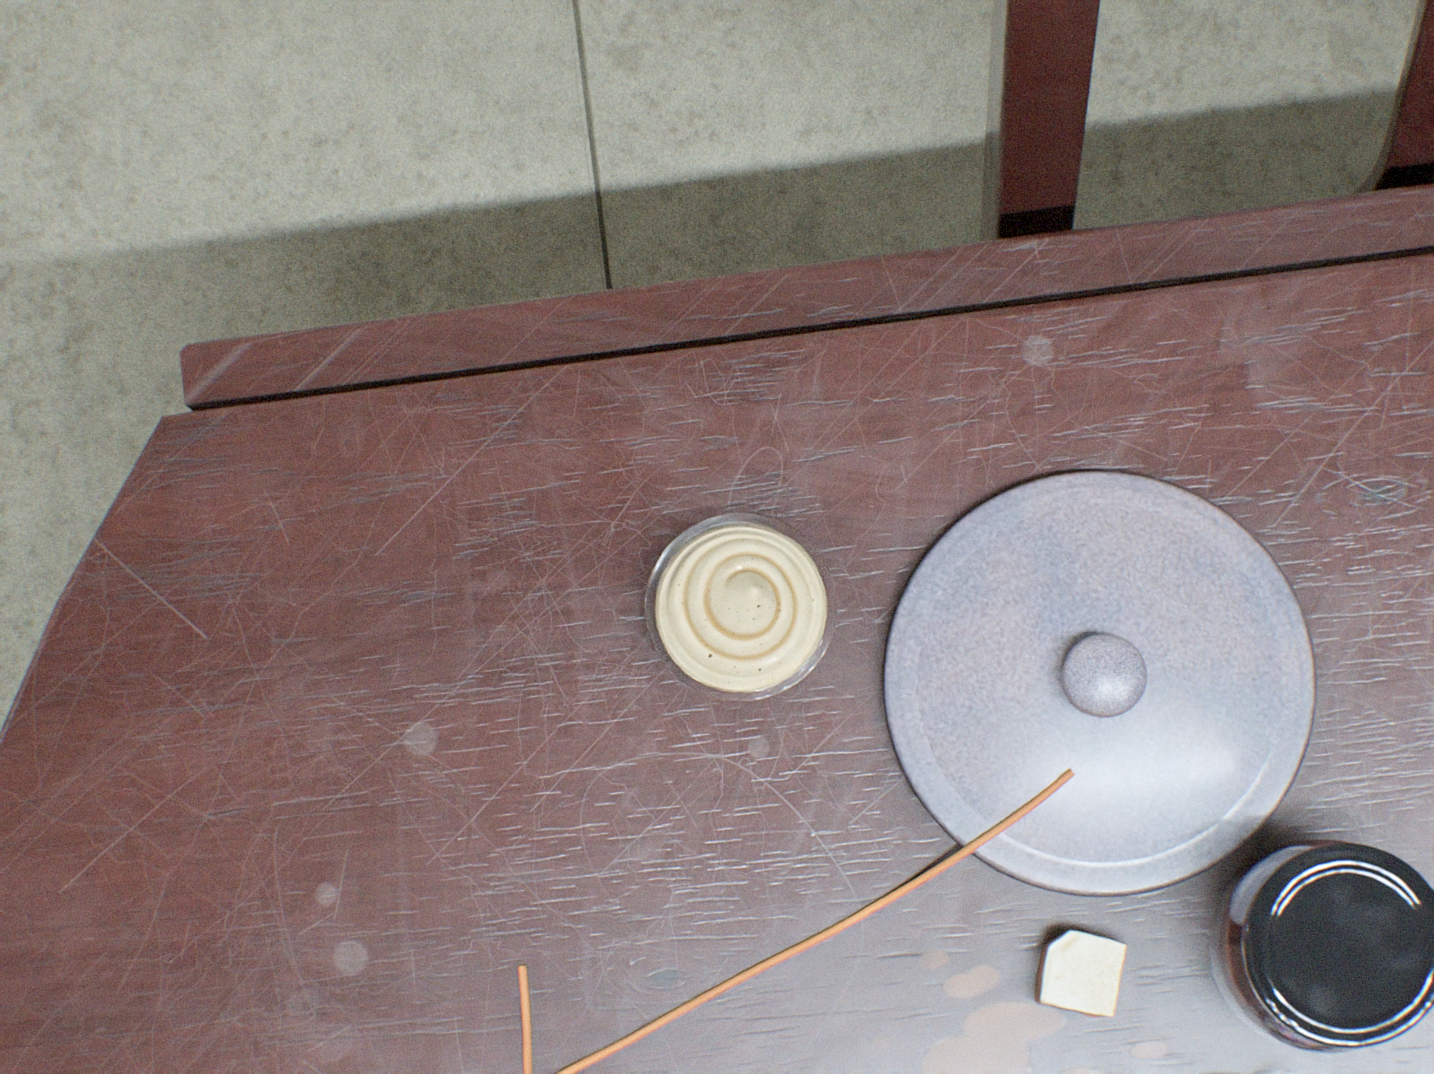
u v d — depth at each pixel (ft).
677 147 6.219
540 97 6.245
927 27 6.230
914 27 6.231
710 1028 3.517
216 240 6.234
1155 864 3.478
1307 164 6.160
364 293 6.207
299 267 6.219
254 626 3.600
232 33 6.289
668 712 3.567
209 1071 3.535
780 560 3.486
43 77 6.293
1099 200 6.168
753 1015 3.517
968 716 3.497
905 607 3.528
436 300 6.199
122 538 3.620
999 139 3.912
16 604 6.153
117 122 6.274
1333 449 3.574
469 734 3.573
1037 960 3.512
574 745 3.566
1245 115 6.179
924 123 6.204
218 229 6.236
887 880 3.531
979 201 6.178
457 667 3.584
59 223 6.252
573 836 3.553
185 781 3.580
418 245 6.215
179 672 3.597
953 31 6.226
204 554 3.614
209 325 6.211
